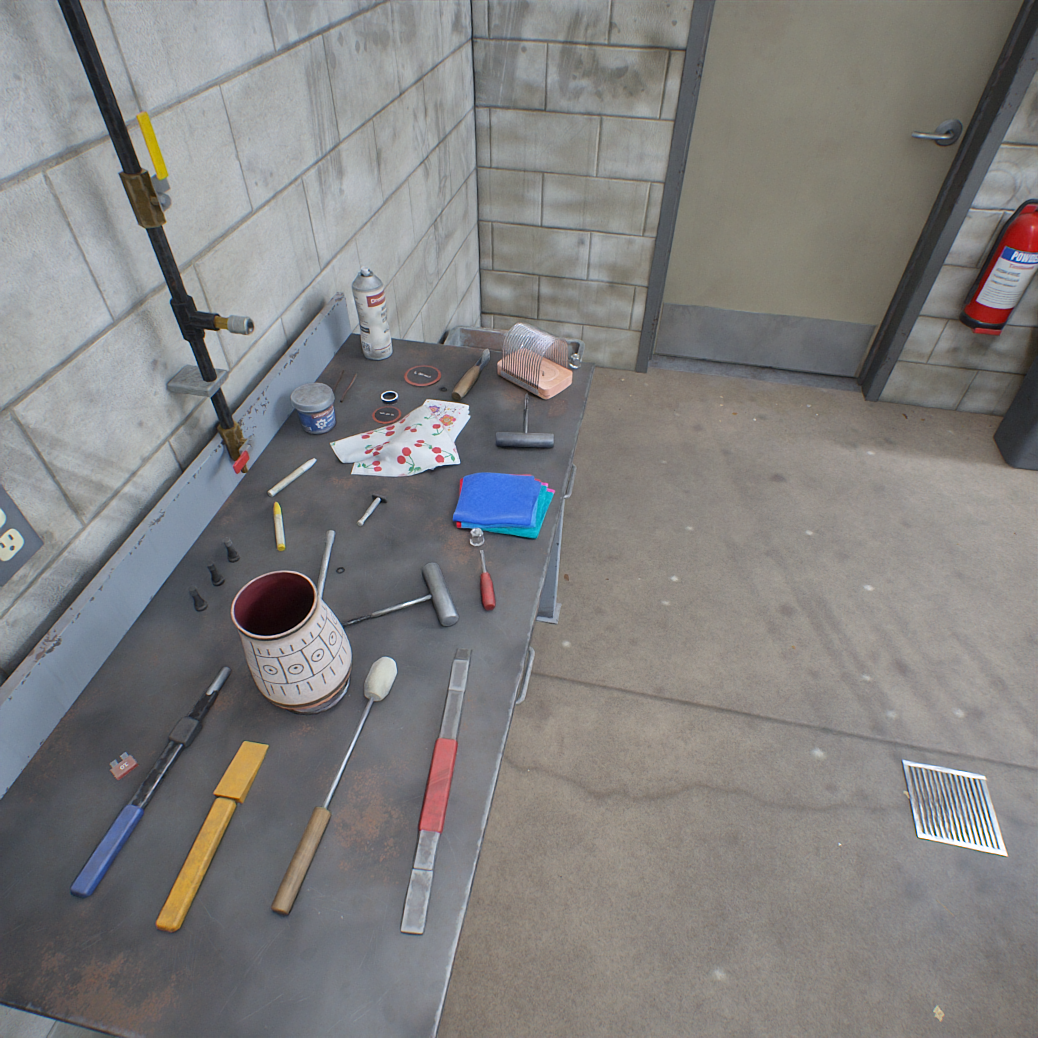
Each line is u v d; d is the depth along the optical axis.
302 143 1.344
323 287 1.522
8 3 0.728
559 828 1.650
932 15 2.135
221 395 1.089
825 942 1.488
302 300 1.438
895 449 2.698
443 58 2.062
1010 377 2.734
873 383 2.867
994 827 1.663
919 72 2.239
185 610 1.017
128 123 0.912
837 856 1.614
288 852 0.777
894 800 1.710
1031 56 2.036
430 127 2.037
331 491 1.204
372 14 1.555
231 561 1.082
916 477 2.581
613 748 1.797
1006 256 2.296
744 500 2.479
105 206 0.894
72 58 0.813
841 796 1.715
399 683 0.933
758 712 1.877
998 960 1.470
